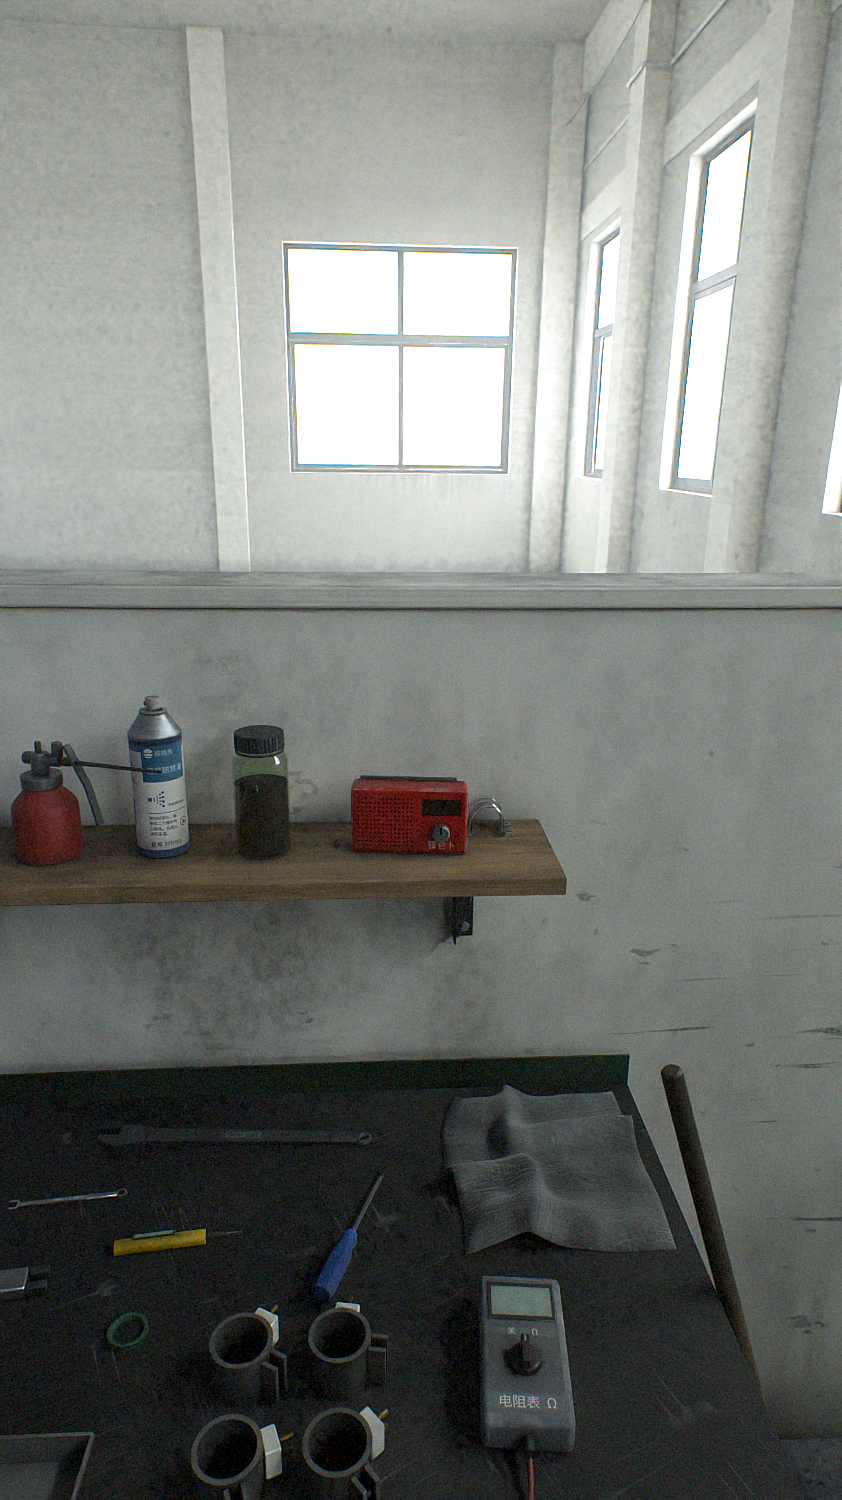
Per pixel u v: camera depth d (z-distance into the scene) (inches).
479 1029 58.63
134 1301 43.57
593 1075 58.12
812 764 54.47
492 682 51.78
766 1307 67.01
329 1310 40.82
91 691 50.57
